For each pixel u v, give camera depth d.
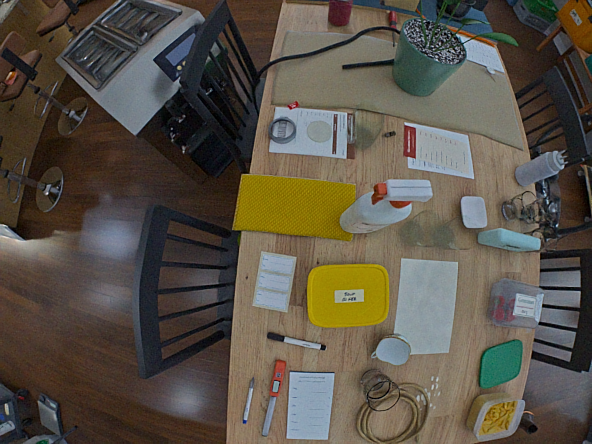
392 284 0.553
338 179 0.593
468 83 0.627
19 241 1.410
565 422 1.010
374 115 0.616
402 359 0.486
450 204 0.574
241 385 0.530
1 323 1.310
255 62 1.517
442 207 0.574
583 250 0.468
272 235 0.580
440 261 0.555
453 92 0.622
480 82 0.627
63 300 1.324
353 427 0.502
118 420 1.190
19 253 1.394
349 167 0.597
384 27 0.645
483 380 0.493
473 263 0.550
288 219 0.578
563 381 1.081
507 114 0.607
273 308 0.555
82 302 1.318
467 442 0.470
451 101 0.616
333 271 0.493
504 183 0.577
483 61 0.639
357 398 0.515
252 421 0.514
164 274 1.327
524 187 0.572
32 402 1.200
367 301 0.482
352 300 0.483
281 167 0.603
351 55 0.648
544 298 1.200
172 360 0.526
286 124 0.620
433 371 0.514
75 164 1.472
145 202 1.395
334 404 0.515
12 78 0.869
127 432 1.175
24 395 1.152
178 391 1.222
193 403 1.209
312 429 0.501
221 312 0.845
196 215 1.369
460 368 0.510
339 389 0.520
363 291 0.484
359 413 0.501
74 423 1.179
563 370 1.096
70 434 1.161
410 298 0.546
